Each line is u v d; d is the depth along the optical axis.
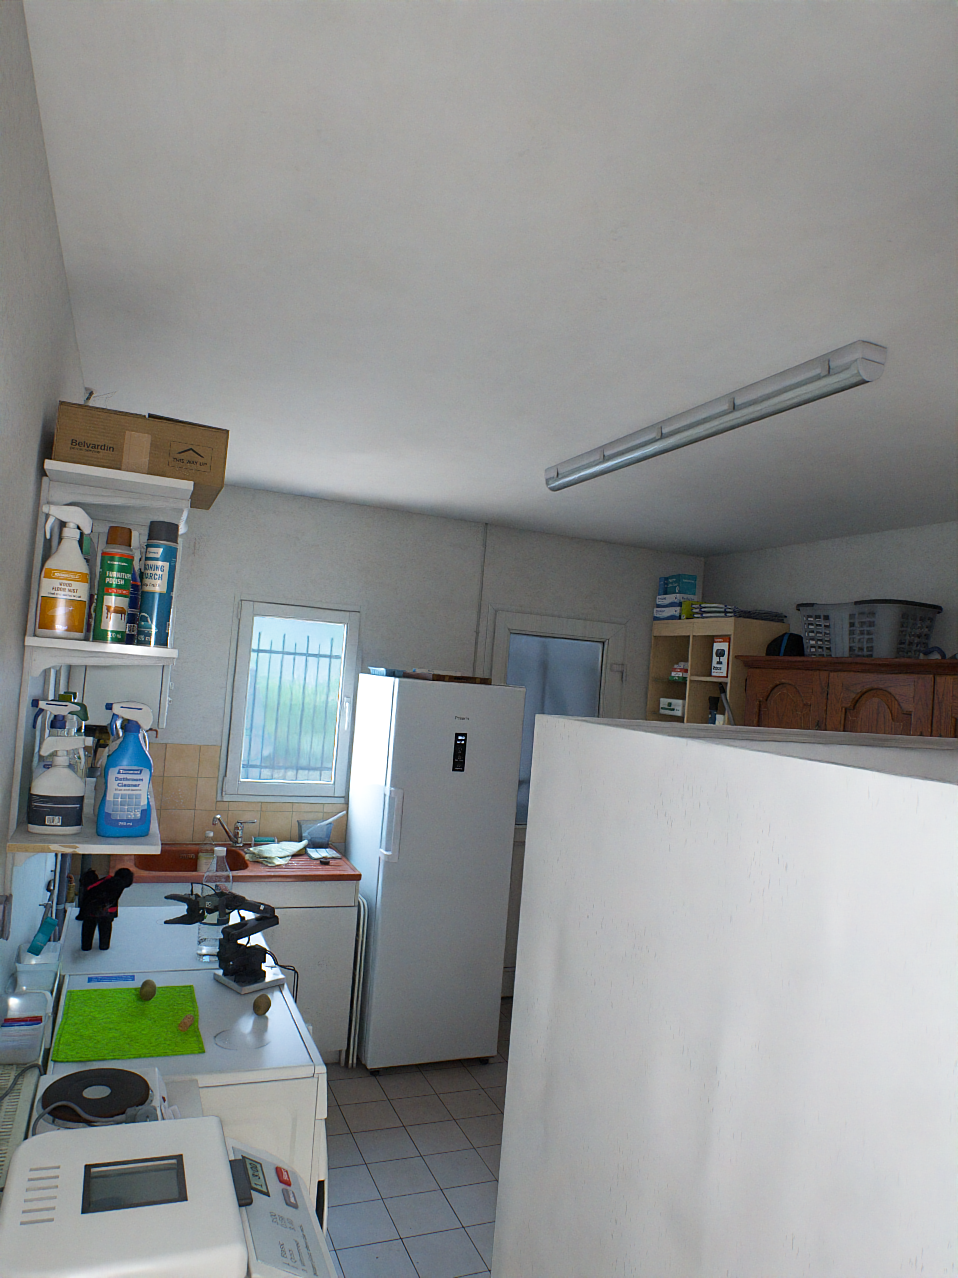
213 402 2.637
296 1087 1.783
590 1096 0.989
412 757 3.541
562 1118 1.041
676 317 1.763
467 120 1.173
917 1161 0.586
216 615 3.913
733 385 2.130
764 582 4.467
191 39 1.045
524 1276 1.096
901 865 0.626
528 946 1.166
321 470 3.486
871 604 3.335
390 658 4.233
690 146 1.189
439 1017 3.582
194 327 2.026
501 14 0.970
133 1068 1.705
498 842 3.690
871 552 3.819
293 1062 1.799
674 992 0.865
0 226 1.042
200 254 1.642
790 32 0.956
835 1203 0.649
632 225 1.417
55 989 1.959
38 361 1.518
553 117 1.152
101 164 1.344
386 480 3.581
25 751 1.928
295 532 4.054
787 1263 0.684
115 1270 0.726
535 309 1.783
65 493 1.779
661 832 0.911
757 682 3.885
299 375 2.324
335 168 1.316
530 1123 1.116
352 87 1.120
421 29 1.004
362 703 4.019
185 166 1.337
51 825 1.696
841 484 3.015
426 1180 2.786
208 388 2.498
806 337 1.802
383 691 3.711
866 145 1.146
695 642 4.427
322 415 2.693
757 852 0.773
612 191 1.321
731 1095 0.771
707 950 0.827
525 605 4.520
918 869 0.612
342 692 4.122
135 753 1.752
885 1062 0.620
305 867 3.602
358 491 3.859
